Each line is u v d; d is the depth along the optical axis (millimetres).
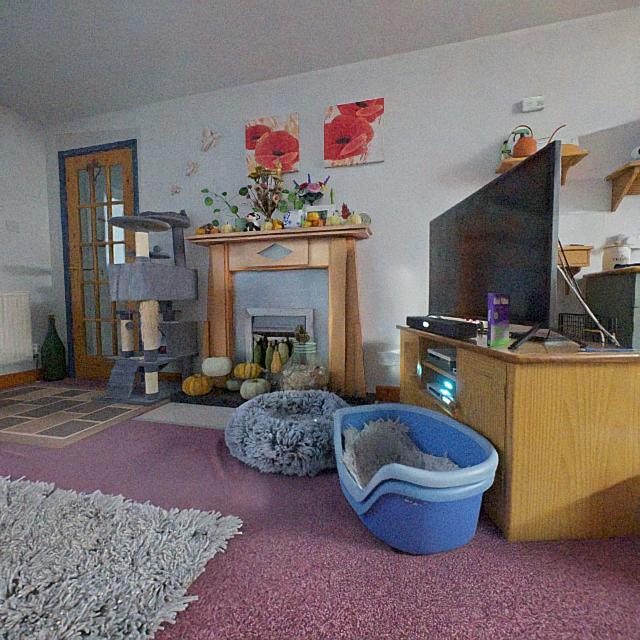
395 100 2116
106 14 1797
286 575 815
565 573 816
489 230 1272
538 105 1881
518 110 1938
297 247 2203
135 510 1035
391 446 1276
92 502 1086
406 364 1861
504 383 932
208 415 1967
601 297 1720
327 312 2237
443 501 808
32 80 2328
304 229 2087
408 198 2128
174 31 1912
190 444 1565
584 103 1851
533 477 917
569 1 1733
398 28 1899
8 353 2594
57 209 2919
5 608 707
